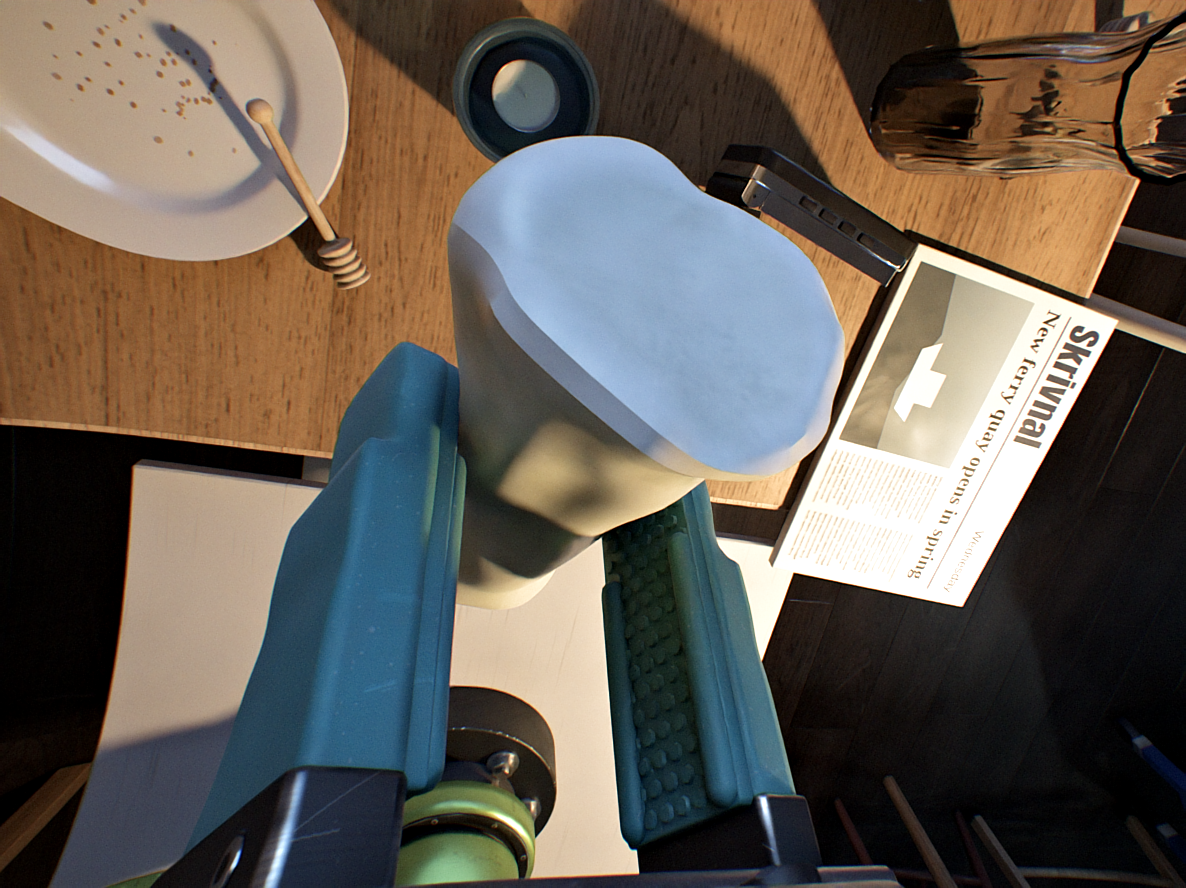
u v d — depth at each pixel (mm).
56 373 418
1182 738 2028
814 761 1757
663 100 432
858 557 582
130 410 433
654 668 131
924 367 528
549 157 95
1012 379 549
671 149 444
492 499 116
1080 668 1844
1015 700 1836
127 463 1155
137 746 535
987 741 1872
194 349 427
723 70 434
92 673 1274
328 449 467
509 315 82
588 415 82
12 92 367
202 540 489
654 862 117
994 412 557
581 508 111
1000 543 1624
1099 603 1769
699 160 450
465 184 426
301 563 98
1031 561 1666
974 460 570
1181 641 1885
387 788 71
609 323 87
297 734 72
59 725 1297
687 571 132
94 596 1225
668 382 86
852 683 1687
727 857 107
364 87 397
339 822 67
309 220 415
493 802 511
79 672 1269
